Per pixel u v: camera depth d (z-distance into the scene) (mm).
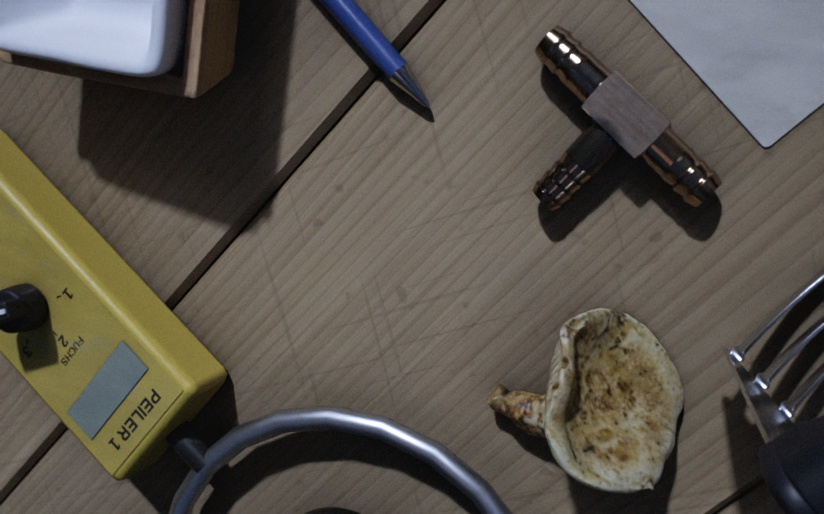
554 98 281
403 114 299
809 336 253
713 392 279
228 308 338
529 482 307
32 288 328
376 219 310
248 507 351
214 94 324
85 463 378
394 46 298
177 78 279
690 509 288
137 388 323
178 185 336
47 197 342
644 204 277
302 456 338
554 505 305
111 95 340
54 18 306
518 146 287
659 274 279
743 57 259
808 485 166
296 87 312
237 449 326
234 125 323
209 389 328
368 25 290
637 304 283
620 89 258
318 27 305
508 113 287
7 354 342
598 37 273
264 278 330
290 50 310
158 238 344
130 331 320
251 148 322
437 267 305
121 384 324
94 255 334
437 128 296
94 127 345
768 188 263
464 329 305
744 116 261
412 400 317
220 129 325
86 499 381
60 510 387
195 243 338
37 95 352
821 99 253
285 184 323
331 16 302
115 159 344
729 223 269
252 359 338
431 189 301
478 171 294
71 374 333
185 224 338
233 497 353
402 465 323
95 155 347
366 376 322
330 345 325
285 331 331
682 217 273
